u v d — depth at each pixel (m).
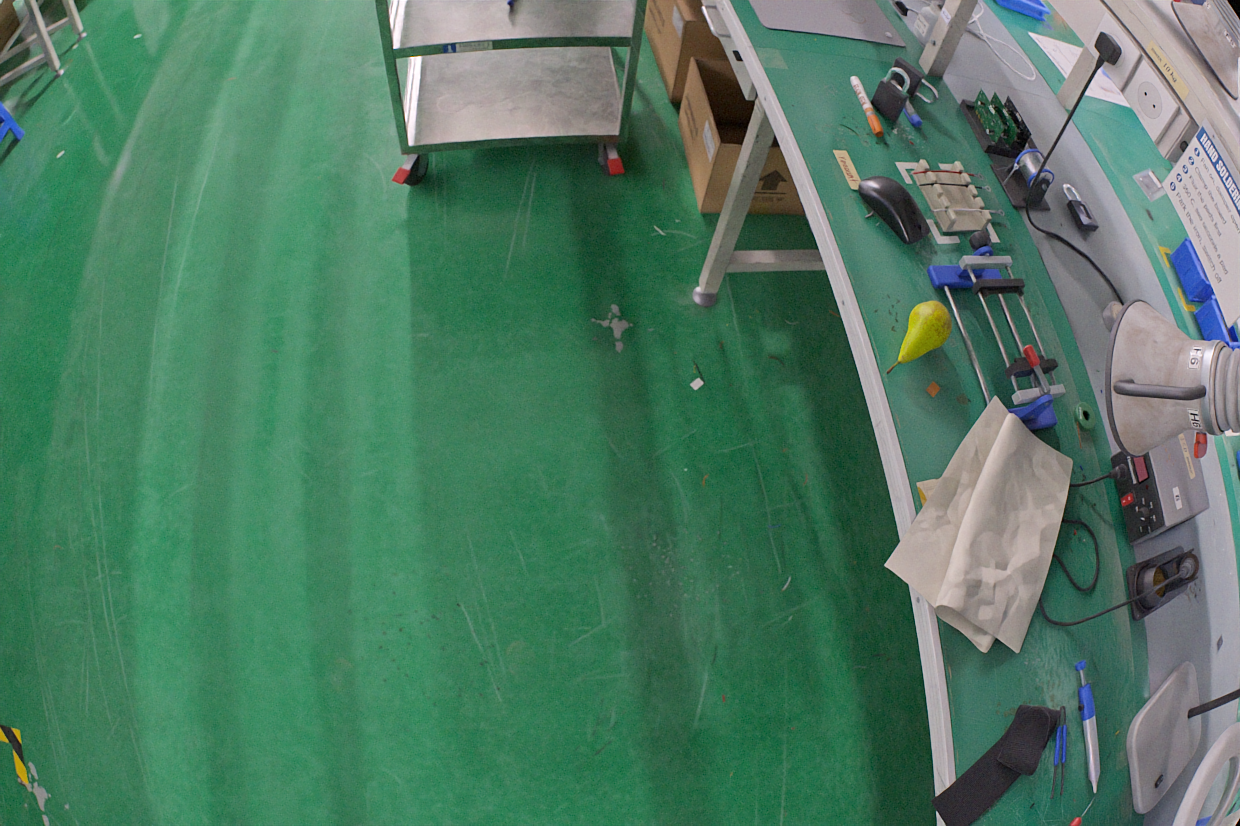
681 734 1.388
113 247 1.801
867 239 0.904
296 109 2.026
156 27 2.281
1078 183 1.018
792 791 1.339
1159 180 1.062
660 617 1.486
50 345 1.663
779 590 1.517
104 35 2.299
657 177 1.949
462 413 1.644
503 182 1.915
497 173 1.928
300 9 2.269
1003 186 0.973
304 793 1.285
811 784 1.345
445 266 1.798
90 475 1.524
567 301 1.772
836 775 1.352
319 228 1.834
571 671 1.433
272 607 1.443
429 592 1.482
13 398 1.590
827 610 1.502
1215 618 0.698
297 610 1.445
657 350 1.731
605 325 1.749
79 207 1.868
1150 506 0.693
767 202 1.868
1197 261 0.892
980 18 1.223
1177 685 0.638
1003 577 0.708
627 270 1.817
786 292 1.819
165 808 1.222
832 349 1.760
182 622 1.408
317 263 1.789
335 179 1.905
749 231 1.891
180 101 2.059
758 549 1.552
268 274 1.772
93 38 2.299
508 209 1.878
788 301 1.809
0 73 2.292
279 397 1.637
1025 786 0.622
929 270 0.877
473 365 1.692
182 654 1.379
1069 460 0.767
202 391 1.632
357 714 1.368
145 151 1.961
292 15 2.253
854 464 1.641
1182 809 0.346
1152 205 1.037
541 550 1.531
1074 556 0.739
